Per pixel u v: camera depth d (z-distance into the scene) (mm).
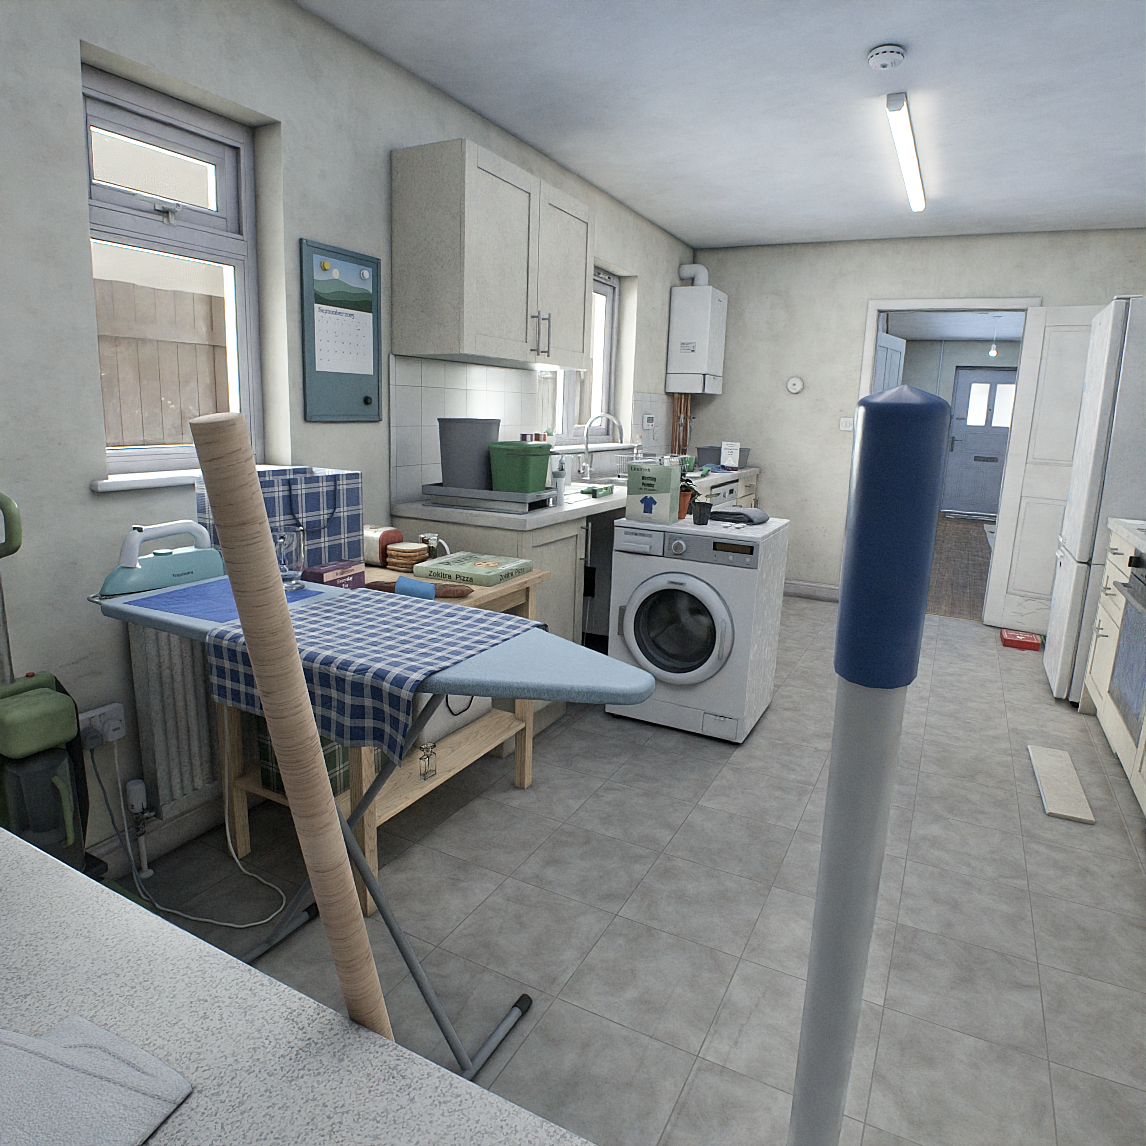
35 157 1618
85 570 1847
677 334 5108
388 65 2529
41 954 511
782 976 1741
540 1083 1438
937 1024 1602
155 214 2025
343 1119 402
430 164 2531
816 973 294
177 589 1601
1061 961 1798
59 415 1745
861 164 3416
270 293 2312
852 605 239
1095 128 2823
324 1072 431
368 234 2558
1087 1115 1376
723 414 5507
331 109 2340
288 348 2322
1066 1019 1615
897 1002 1665
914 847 2291
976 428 10689
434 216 2558
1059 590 3707
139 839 1997
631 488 3028
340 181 2415
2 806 1625
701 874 2132
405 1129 398
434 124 2778
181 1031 454
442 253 2569
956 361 10550
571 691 1125
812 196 3963
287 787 401
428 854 2184
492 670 1177
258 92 2098
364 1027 466
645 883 2083
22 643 1733
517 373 3497
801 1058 316
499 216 2692
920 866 2192
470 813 2416
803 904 2008
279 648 369
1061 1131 1344
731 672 2917
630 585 3052
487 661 1218
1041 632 4650
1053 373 4417
